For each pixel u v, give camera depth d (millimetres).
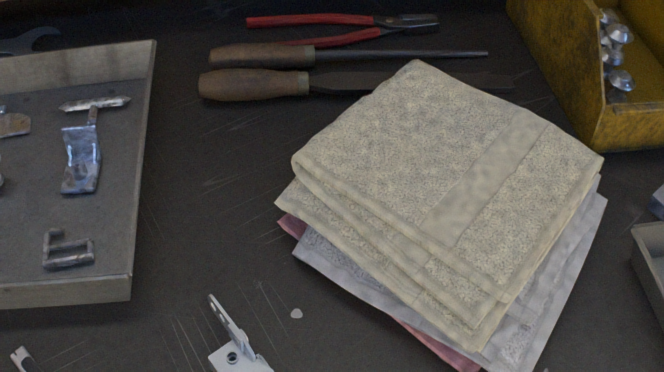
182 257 460
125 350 408
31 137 545
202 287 443
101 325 420
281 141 542
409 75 515
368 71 608
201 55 626
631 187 508
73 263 448
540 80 603
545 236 411
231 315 428
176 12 681
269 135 547
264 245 468
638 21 654
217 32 653
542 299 398
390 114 489
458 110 494
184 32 654
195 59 622
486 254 401
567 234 433
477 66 616
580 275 448
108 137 544
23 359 393
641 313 425
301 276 450
